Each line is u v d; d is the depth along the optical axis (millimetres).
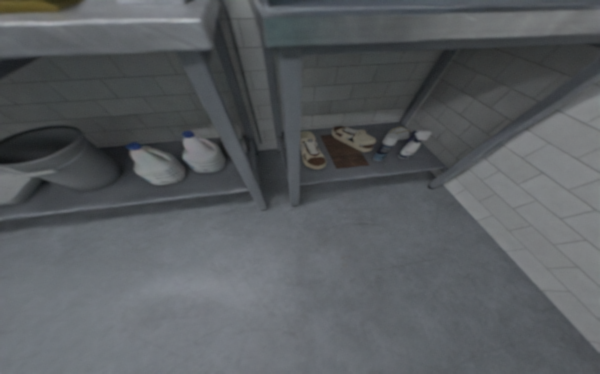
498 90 801
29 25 237
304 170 976
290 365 648
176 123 1045
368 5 313
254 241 926
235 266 852
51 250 891
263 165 1259
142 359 655
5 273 826
